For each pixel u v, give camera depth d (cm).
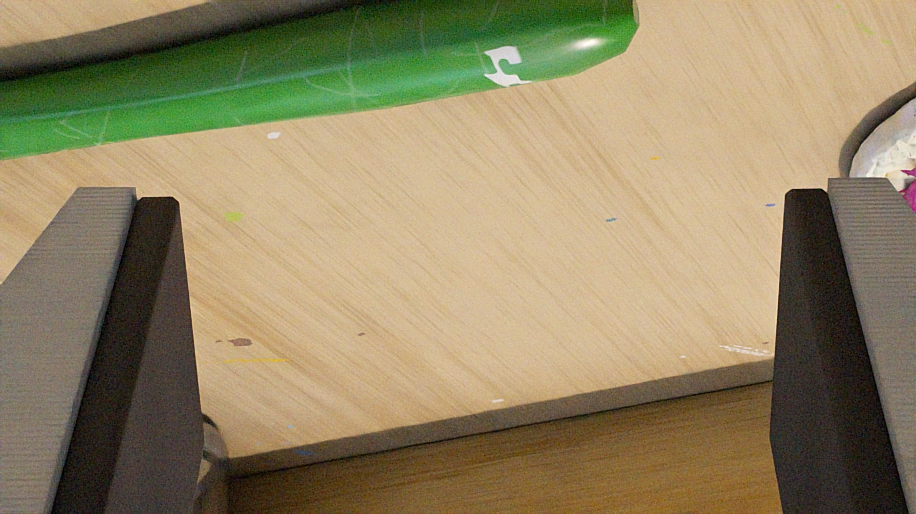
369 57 34.7
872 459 8.4
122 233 9.8
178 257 10.1
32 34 36.1
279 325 48.8
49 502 8.2
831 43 37.5
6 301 9.3
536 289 47.4
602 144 40.8
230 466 58.2
